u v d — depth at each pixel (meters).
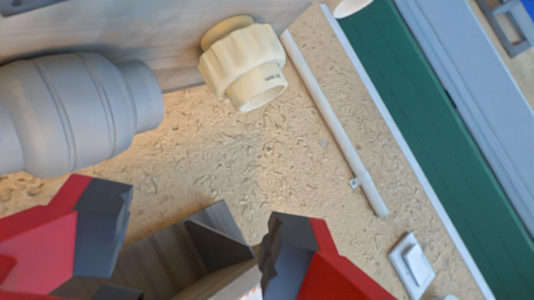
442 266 0.709
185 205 0.447
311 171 0.597
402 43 1.639
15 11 0.223
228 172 0.501
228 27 0.373
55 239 0.078
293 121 0.616
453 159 1.645
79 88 0.259
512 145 1.513
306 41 0.726
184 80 0.473
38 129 0.243
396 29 1.638
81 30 0.278
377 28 1.697
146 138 0.450
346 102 0.728
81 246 0.085
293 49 0.660
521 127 1.475
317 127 0.647
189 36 0.370
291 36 0.669
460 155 1.618
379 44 1.715
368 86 0.799
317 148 0.626
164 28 0.333
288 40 0.661
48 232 0.075
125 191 0.092
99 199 0.086
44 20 0.249
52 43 0.275
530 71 1.671
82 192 0.087
